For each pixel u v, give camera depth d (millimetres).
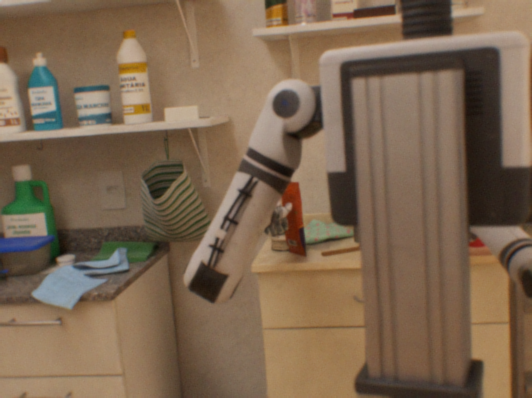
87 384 1718
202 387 2211
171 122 1806
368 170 867
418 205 850
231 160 2057
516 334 1885
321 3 1934
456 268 846
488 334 1642
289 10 1951
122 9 2022
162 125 1810
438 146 829
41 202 2058
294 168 1125
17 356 1733
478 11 1690
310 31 1783
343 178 997
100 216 2154
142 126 1819
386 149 856
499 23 1874
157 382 1971
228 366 2184
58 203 2167
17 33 2083
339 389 1726
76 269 1788
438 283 859
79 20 2047
